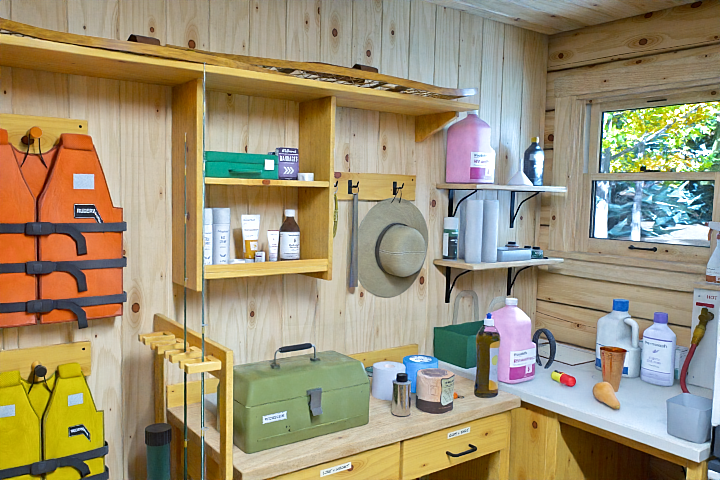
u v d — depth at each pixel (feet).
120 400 6.047
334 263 7.413
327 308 7.406
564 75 9.271
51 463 5.387
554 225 9.374
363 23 7.383
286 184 6.194
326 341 7.436
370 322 7.815
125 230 5.669
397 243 7.429
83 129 5.583
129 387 6.089
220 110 6.411
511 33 8.916
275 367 5.634
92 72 5.419
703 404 5.983
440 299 8.508
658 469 8.277
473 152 7.824
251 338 6.839
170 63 5.082
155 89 6.004
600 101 8.925
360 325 7.724
